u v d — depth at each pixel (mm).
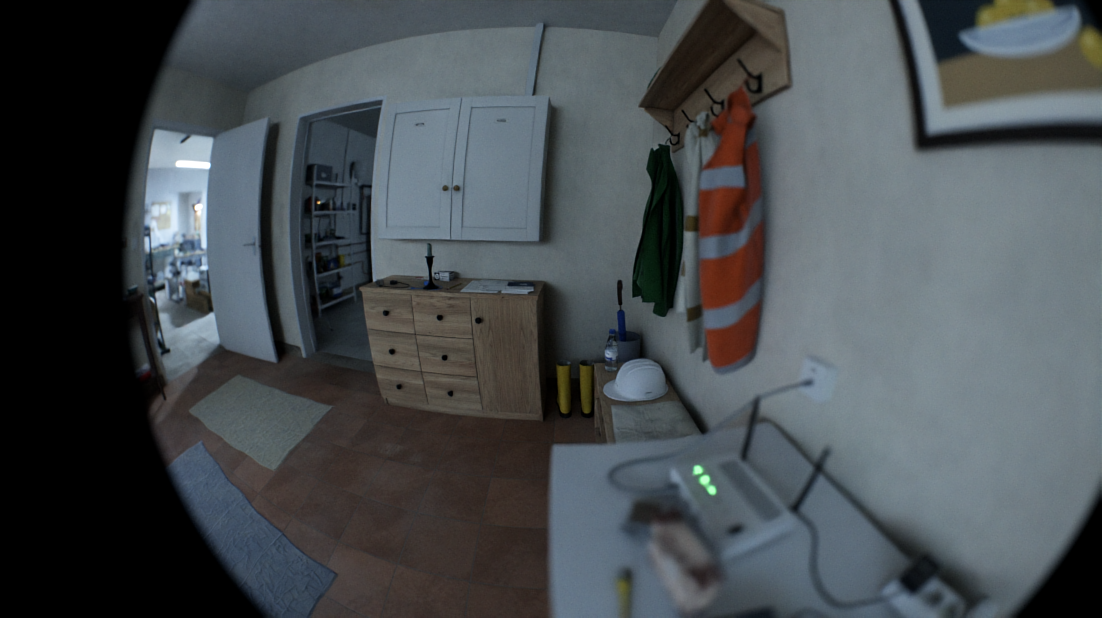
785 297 693
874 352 425
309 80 1341
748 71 790
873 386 414
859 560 239
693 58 937
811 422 552
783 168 701
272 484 466
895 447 337
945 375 282
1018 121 155
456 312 1517
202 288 1263
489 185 1659
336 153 3002
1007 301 199
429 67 1630
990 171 219
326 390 1374
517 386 1636
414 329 1474
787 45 617
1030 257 167
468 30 1645
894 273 398
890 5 308
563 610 212
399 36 1484
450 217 1626
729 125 721
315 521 480
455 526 831
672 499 434
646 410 1122
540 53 1787
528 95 1773
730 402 911
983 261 240
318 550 361
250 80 933
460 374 1559
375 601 320
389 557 544
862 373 444
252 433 620
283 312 1533
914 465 289
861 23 388
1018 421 144
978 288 247
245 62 688
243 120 1111
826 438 499
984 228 238
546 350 2064
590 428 1700
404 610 353
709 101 1074
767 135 760
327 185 2809
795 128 643
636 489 439
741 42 790
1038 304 151
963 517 163
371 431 1207
